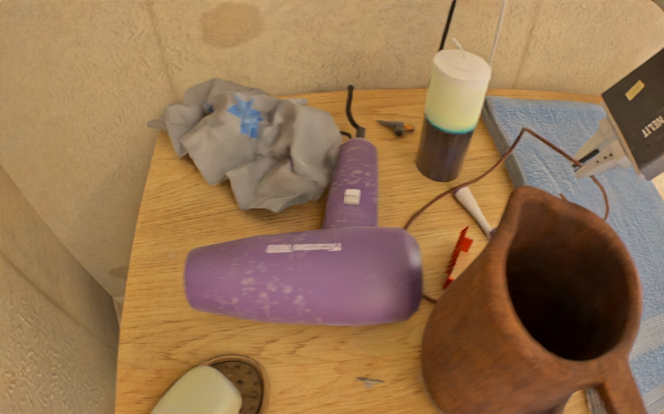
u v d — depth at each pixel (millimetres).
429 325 273
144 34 457
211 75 535
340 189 390
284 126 458
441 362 245
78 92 504
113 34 443
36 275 601
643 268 364
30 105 494
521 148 460
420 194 445
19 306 490
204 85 530
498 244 196
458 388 234
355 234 319
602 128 297
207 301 310
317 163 441
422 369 279
